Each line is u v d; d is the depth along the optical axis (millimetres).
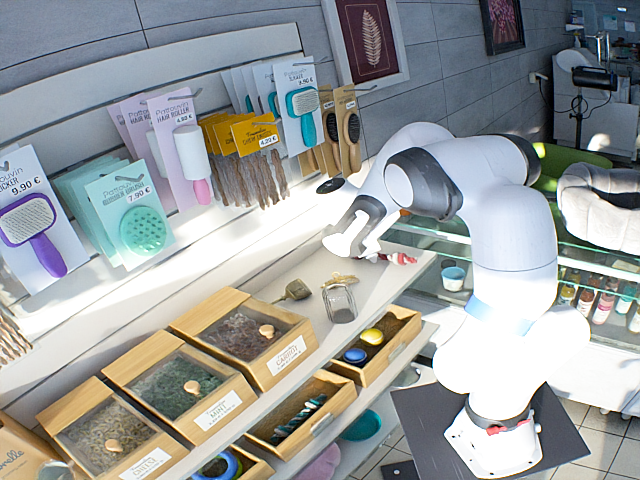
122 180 594
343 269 1166
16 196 477
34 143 591
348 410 1115
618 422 1349
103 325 798
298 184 1133
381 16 1174
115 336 827
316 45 1029
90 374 795
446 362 572
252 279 1102
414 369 1547
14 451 567
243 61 855
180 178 699
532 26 2476
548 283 503
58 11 530
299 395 1139
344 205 951
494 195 489
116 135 705
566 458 673
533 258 481
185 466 667
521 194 474
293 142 857
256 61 860
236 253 1040
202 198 719
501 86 2172
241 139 723
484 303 543
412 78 1431
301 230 1191
